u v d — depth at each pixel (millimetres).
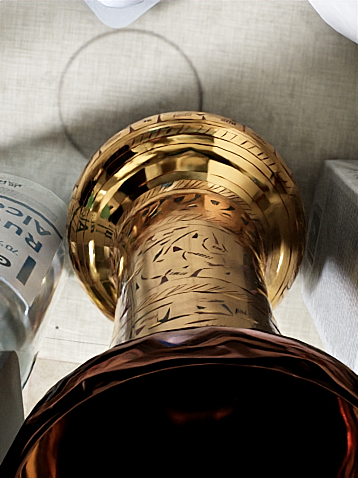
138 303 163
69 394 102
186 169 239
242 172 242
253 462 154
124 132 256
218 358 99
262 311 157
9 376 129
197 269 170
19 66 293
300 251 256
